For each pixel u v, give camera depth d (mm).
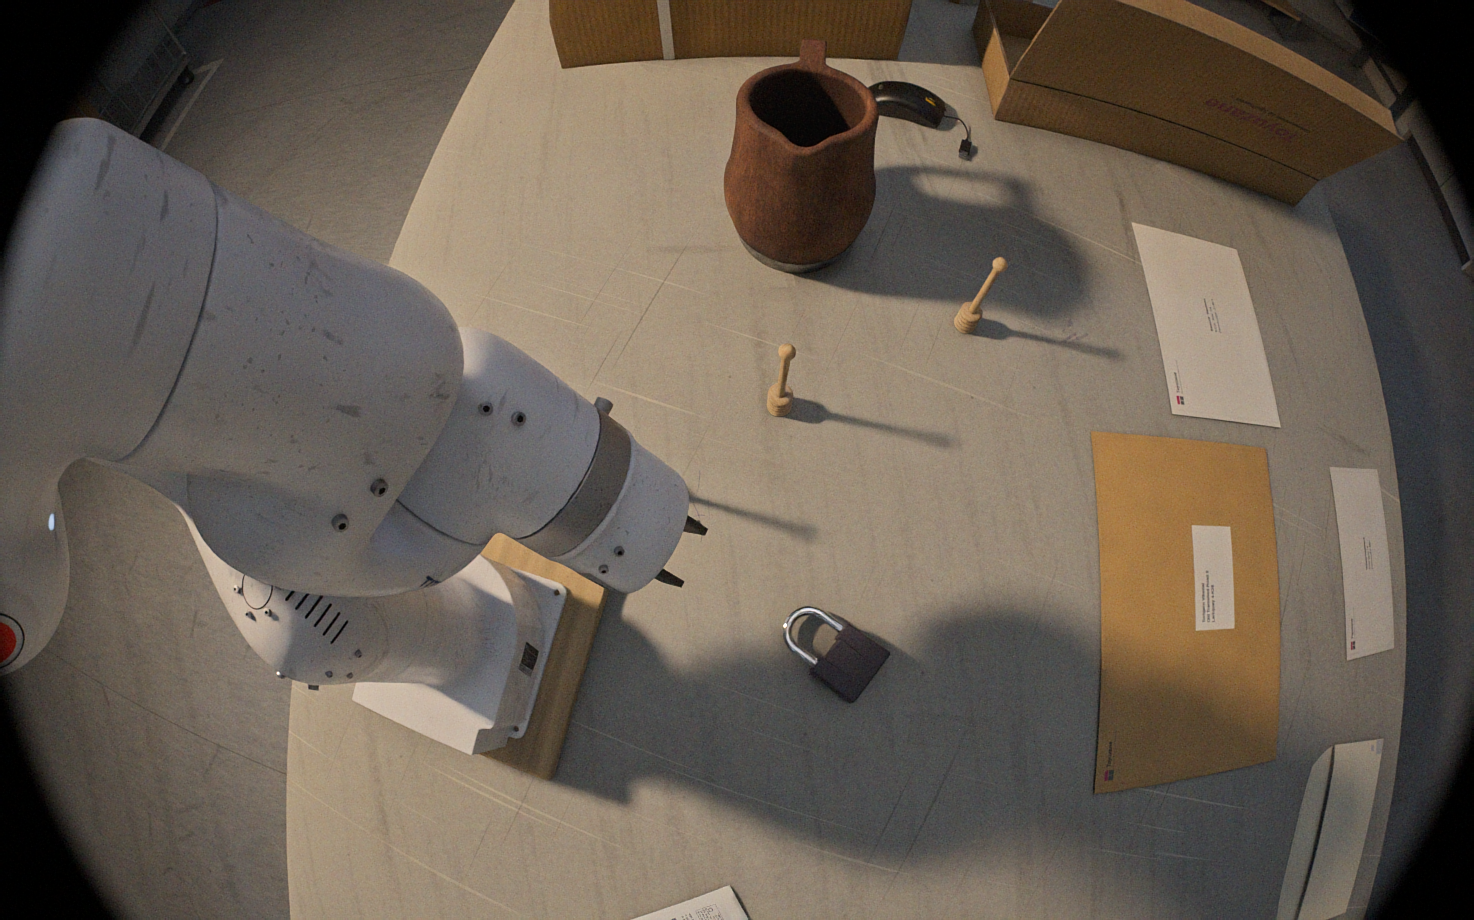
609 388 594
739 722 520
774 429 584
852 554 555
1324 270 650
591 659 533
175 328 109
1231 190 676
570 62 700
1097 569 550
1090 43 511
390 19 1854
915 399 591
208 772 1183
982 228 642
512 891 477
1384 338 1510
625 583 357
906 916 472
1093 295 623
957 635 537
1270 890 451
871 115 464
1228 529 554
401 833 487
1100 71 557
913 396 592
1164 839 480
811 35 676
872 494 569
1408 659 1229
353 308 171
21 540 95
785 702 524
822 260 598
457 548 295
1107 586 543
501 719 447
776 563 554
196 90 1853
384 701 436
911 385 595
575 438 306
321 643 261
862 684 504
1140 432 584
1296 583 541
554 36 656
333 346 163
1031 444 580
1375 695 501
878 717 520
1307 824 468
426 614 356
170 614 1287
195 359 118
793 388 594
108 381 96
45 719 1168
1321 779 481
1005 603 543
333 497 194
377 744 509
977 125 683
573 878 482
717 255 630
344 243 1559
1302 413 592
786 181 491
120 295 91
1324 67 1948
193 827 1136
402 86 1729
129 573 1312
